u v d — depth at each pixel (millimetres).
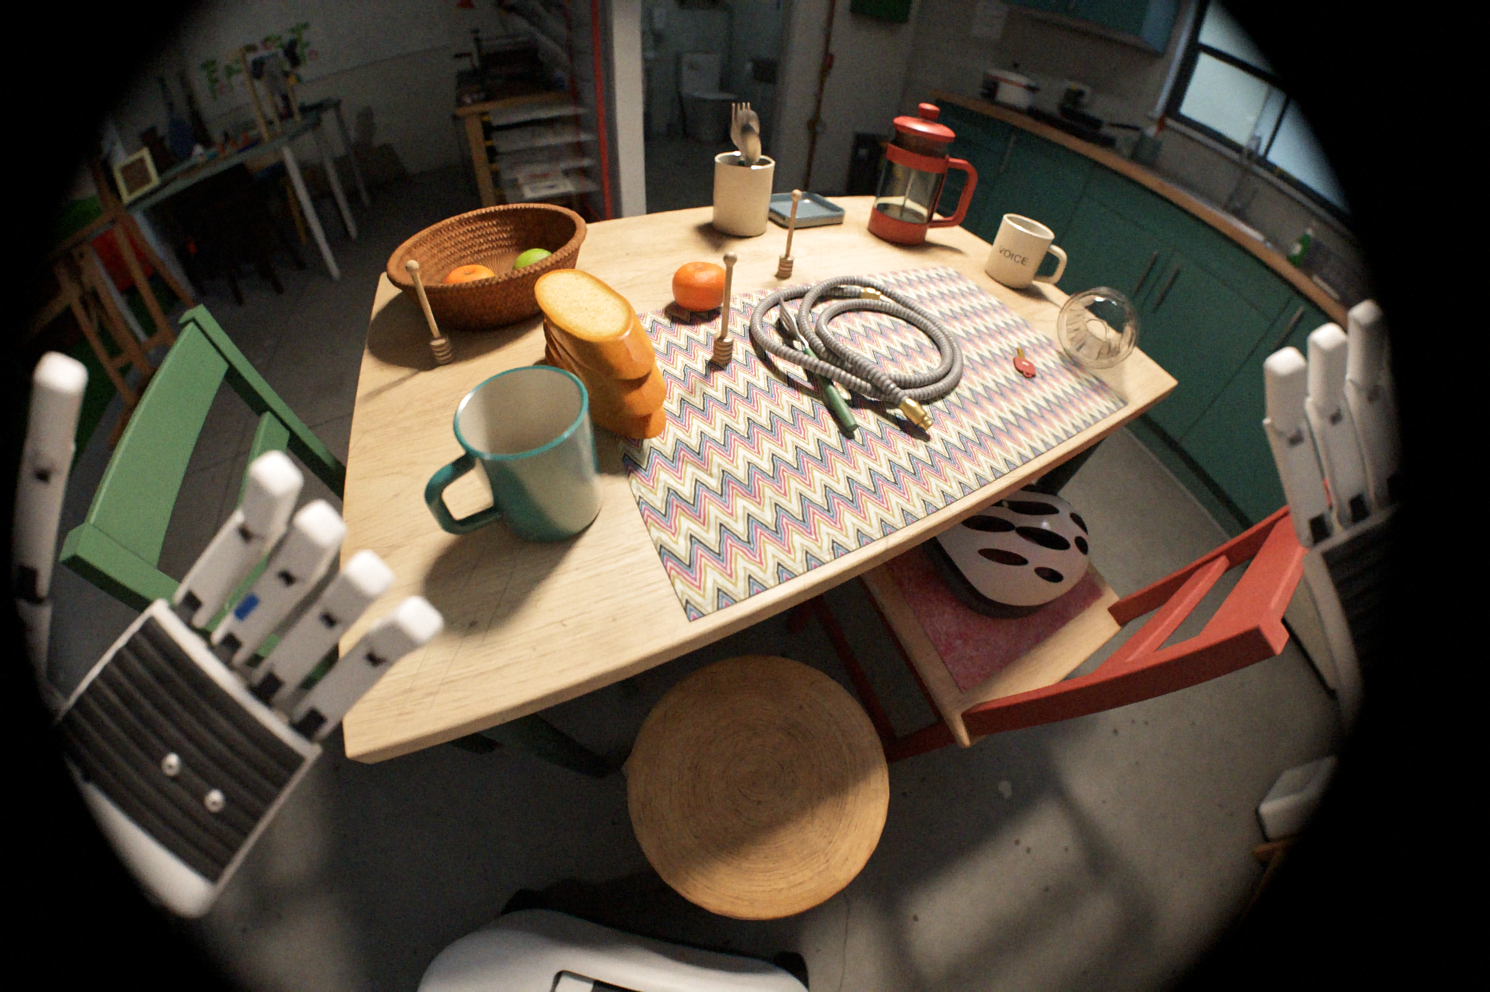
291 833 638
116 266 2058
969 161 1692
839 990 556
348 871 620
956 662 537
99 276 1031
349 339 1722
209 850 78
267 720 111
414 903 608
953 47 1937
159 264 1296
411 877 639
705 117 3760
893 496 345
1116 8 972
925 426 381
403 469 344
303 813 671
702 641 284
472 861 679
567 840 726
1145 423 1452
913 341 486
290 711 803
